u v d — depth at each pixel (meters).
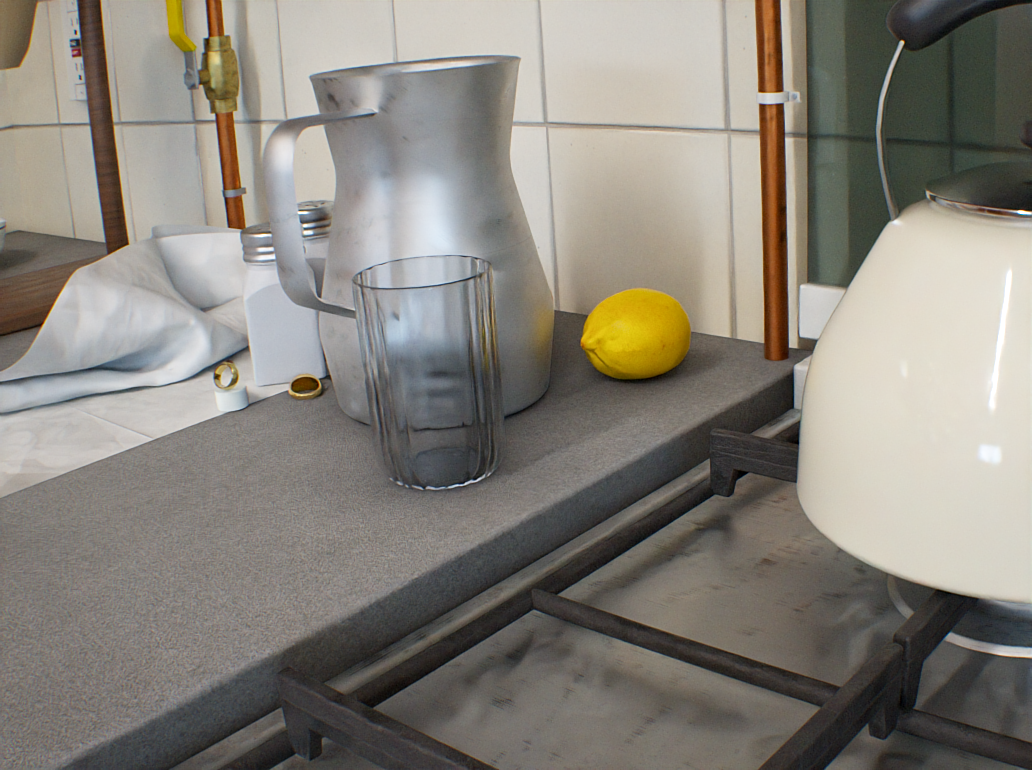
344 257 0.625
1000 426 0.385
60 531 0.530
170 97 1.122
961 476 0.392
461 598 0.505
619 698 0.436
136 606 0.459
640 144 0.790
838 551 0.539
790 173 0.727
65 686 0.400
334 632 0.449
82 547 0.513
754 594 0.506
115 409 0.698
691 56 0.745
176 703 0.394
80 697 0.393
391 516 0.535
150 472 0.598
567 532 0.557
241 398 0.684
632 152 0.796
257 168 1.060
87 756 0.365
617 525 0.562
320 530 0.524
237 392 0.682
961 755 0.386
